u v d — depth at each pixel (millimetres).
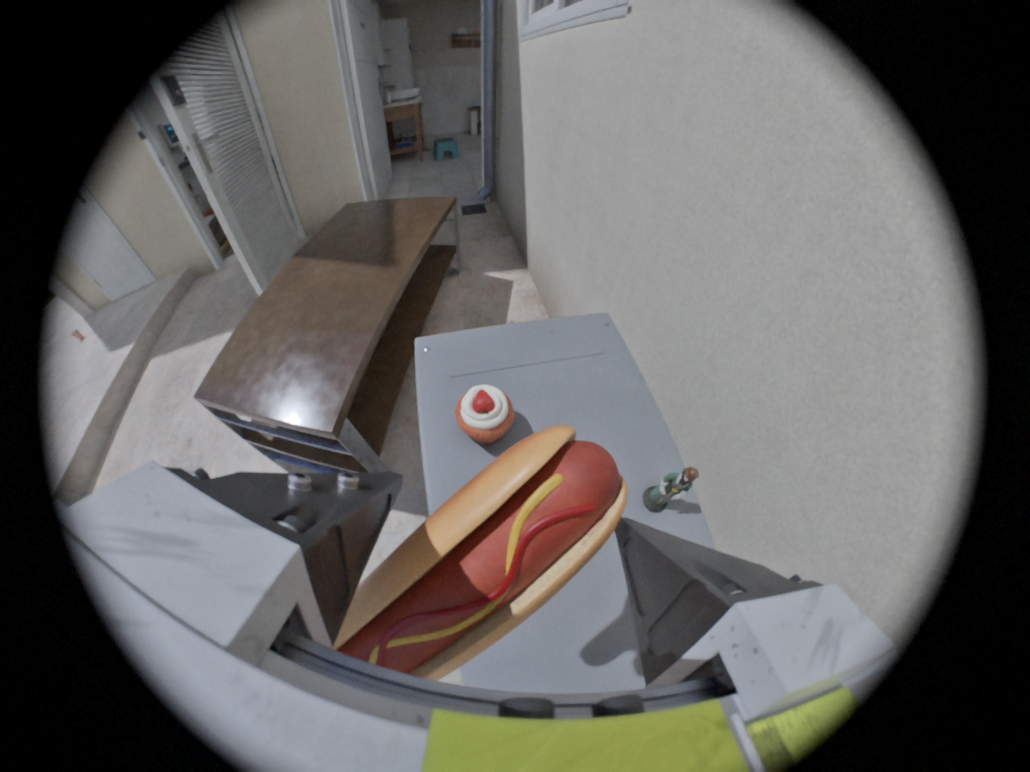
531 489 88
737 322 420
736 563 64
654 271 621
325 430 618
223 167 917
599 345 540
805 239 257
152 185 1085
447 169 2778
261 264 1369
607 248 800
